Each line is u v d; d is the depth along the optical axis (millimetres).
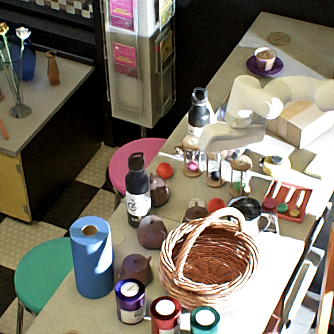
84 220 2468
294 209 2778
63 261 3008
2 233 4016
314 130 3013
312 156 2984
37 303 2890
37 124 3794
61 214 4095
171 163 2973
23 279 2957
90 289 2527
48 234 4005
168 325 2380
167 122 4293
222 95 3237
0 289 3779
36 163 3863
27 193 3874
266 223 2762
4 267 3868
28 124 3795
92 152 4358
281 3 3574
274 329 2588
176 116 4240
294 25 3556
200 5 3761
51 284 2936
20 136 3738
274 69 3332
